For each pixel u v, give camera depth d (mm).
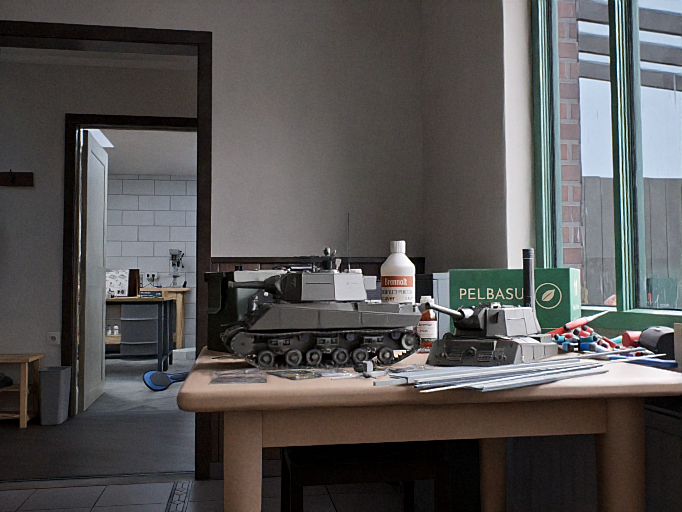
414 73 3374
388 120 3339
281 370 1212
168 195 9634
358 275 1303
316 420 1084
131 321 8173
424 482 2436
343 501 2771
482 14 2550
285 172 3243
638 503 1146
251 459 1046
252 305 1470
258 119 3236
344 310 1247
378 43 3352
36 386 4517
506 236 2338
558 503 1733
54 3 3113
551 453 1768
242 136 3219
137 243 9528
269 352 1222
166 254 9584
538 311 1726
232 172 3202
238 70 3233
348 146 3299
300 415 1080
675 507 1269
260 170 3224
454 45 2878
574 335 1623
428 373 1131
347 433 1091
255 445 1048
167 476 3150
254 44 3252
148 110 4801
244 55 3241
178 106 4836
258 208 3213
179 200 9654
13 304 4588
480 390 956
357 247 3280
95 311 5272
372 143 3320
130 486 2994
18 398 4561
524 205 2344
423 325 1648
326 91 3296
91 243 5082
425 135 3317
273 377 1118
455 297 1825
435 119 3150
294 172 3250
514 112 2356
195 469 3101
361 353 1262
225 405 976
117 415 4661
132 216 9538
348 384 1034
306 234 3243
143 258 9531
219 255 3172
